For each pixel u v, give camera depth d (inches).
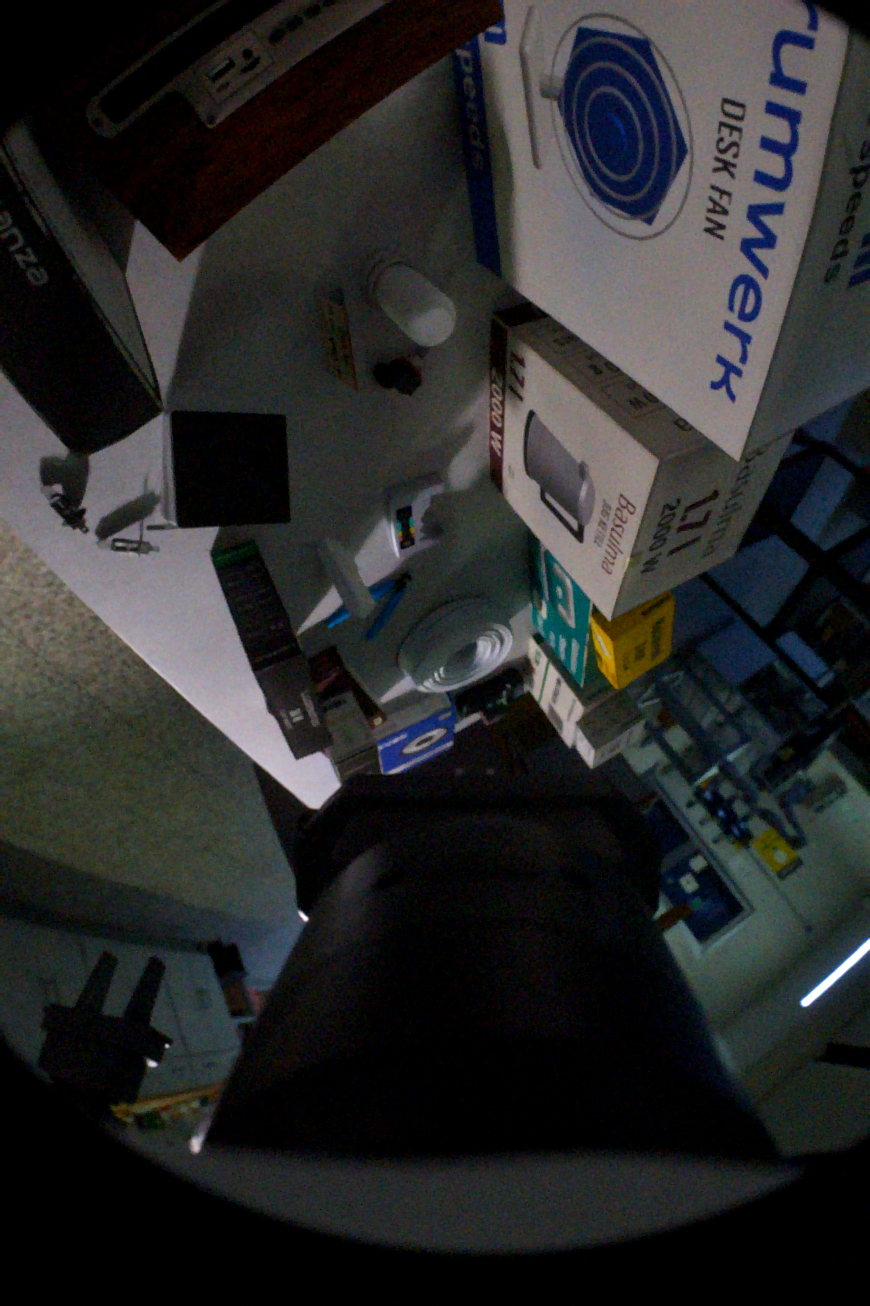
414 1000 2.69
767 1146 2.41
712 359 11.77
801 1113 121.35
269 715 31.03
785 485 104.60
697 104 8.76
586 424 18.07
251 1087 2.47
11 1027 63.68
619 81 9.83
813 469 106.58
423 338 15.78
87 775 71.70
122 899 100.90
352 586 22.45
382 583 28.16
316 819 7.15
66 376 8.57
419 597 30.59
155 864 97.89
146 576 20.66
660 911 275.45
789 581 182.14
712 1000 250.59
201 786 87.89
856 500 152.87
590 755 38.77
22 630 52.03
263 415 17.51
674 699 155.83
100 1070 14.97
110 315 8.95
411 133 14.87
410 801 7.14
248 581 20.81
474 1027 2.46
